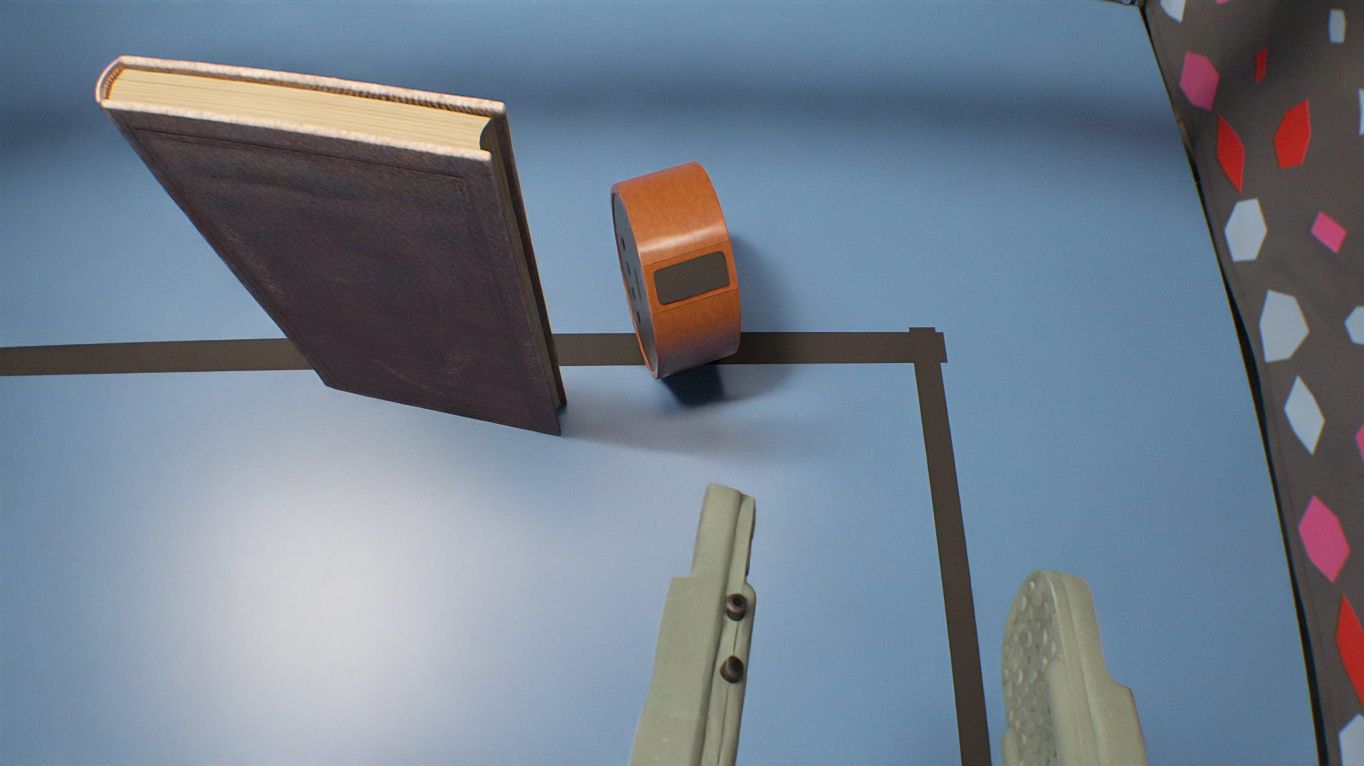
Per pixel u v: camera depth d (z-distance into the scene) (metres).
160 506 0.419
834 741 0.409
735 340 0.418
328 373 0.427
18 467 0.417
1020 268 0.515
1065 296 0.511
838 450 0.463
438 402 0.436
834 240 0.509
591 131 0.523
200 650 0.396
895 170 0.532
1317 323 0.446
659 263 0.385
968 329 0.496
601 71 0.540
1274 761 0.418
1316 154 0.432
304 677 0.397
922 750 0.411
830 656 0.424
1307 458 0.450
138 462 0.426
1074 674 0.133
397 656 0.406
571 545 0.433
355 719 0.393
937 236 0.517
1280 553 0.462
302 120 0.233
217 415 0.440
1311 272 0.449
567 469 0.447
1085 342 0.500
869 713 0.415
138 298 0.459
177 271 0.468
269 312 0.362
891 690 0.420
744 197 0.515
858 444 0.465
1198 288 0.524
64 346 0.444
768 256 0.502
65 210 0.476
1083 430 0.480
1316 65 0.428
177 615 0.400
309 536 0.422
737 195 0.515
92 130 0.498
